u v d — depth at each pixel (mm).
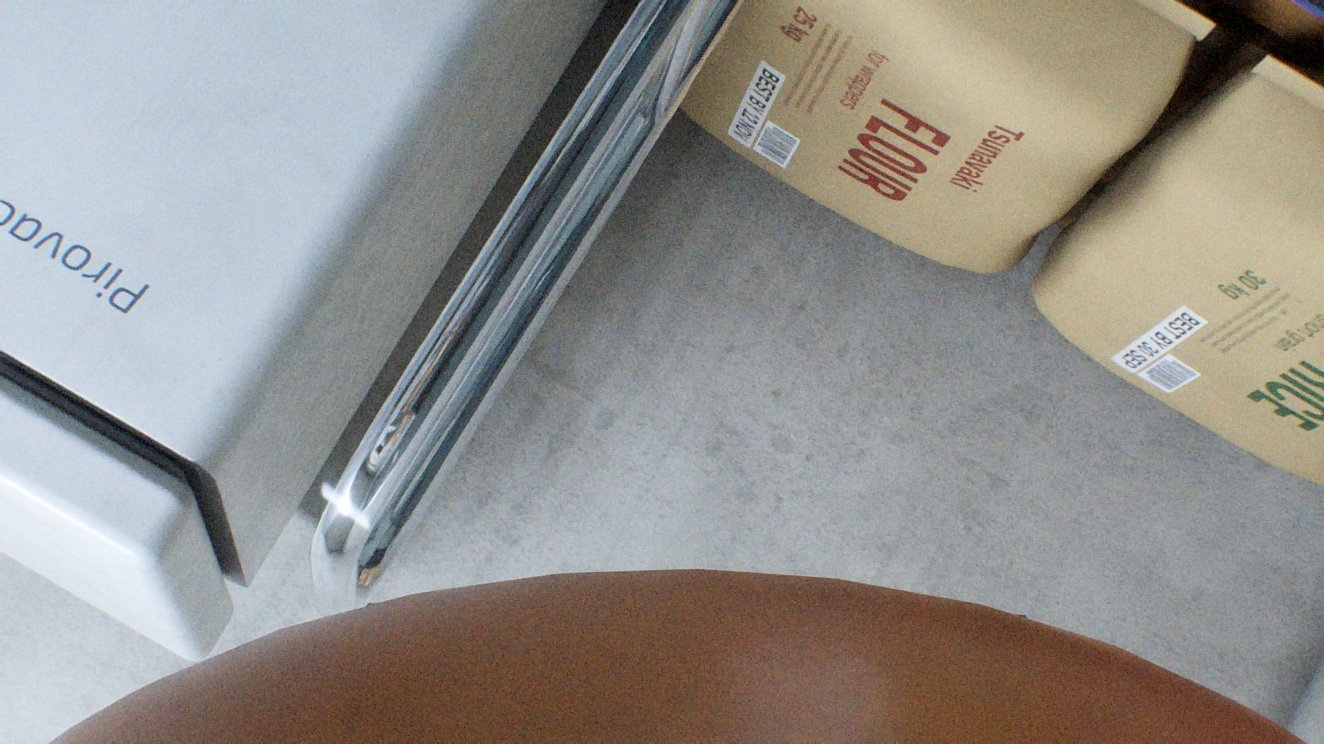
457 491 2259
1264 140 1788
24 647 2186
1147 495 2337
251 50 1594
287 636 102
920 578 2296
